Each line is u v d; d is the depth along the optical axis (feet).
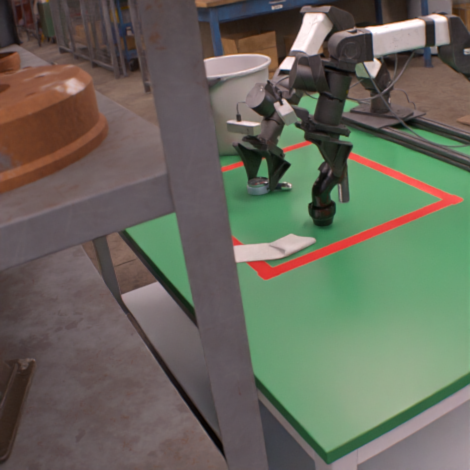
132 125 1.658
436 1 18.524
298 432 2.821
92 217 1.268
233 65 6.411
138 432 2.307
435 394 2.811
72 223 1.252
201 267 1.411
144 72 19.529
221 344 1.511
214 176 1.349
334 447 2.609
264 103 4.862
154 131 1.577
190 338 6.377
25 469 2.177
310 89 4.058
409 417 2.778
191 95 1.262
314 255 4.118
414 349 3.114
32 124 1.356
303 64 3.992
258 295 3.786
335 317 3.471
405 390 2.856
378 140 5.893
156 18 1.173
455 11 20.125
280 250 4.220
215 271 1.432
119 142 1.538
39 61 3.034
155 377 2.596
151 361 2.699
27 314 3.181
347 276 3.833
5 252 1.206
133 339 2.866
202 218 1.370
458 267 3.730
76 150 1.452
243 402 1.609
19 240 1.211
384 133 5.862
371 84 5.985
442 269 3.739
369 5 19.526
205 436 2.247
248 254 4.231
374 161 5.433
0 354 2.879
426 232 4.178
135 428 2.329
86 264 3.596
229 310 1.487
